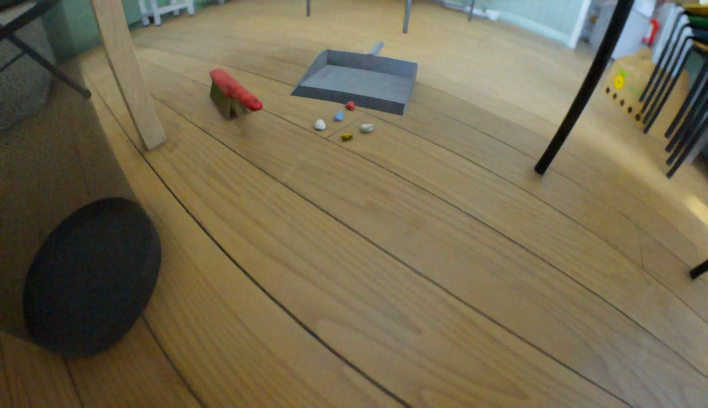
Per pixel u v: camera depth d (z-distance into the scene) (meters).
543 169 0.385
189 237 0.292
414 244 0.295
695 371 0.128
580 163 0.431
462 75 0.691
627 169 0.442
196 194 0.339
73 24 1.250
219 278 0.259
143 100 0.354
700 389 0.107
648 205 0.358
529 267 0.273
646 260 0.268
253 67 0.671
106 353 0.188
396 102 0.514
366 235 0.302
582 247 0.290
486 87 0.645
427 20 1.414
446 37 1.073
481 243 0.297
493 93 0.620
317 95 0.533
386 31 1.039
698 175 0.509
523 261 0.279
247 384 0.192
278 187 0.350
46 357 0.165
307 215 0.320
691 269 0.235
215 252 0.280
